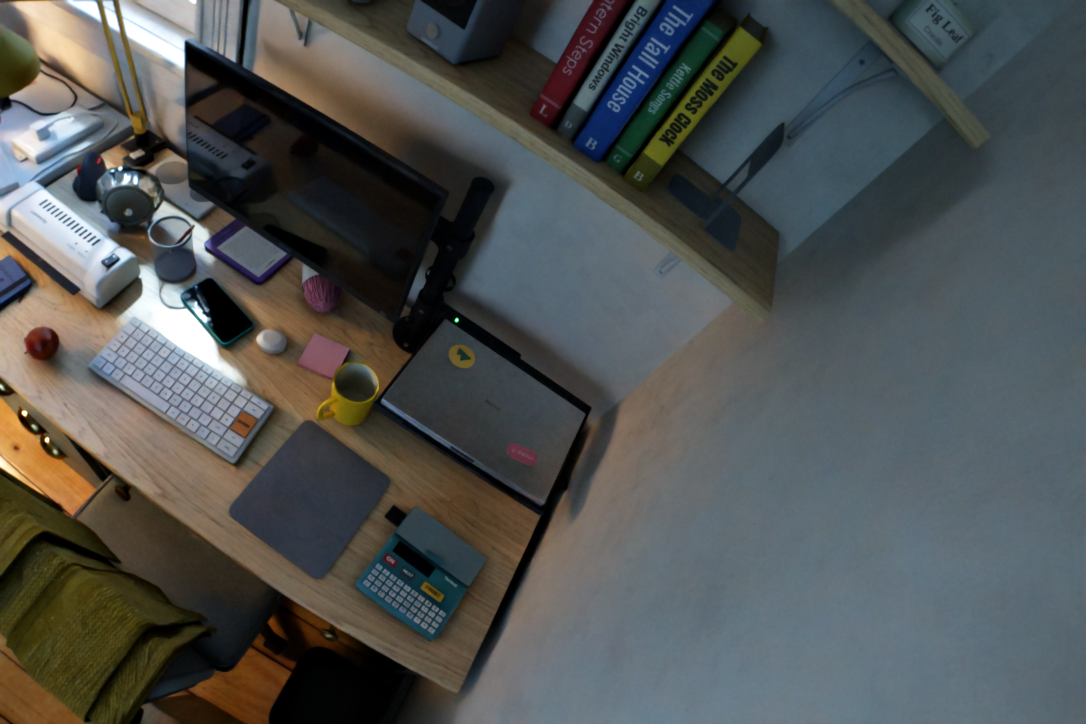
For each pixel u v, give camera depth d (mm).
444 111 746
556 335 1037
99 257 729
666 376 925
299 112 614
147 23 753
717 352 771
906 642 249
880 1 437
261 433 829
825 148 594
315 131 632
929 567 263
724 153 655
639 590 564
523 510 1007
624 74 463
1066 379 231
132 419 726
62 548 531
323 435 878
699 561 494
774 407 533
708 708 358
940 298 372
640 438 858
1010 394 266
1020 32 389
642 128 512
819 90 543
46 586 464
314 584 774
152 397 743
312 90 778
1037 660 177
